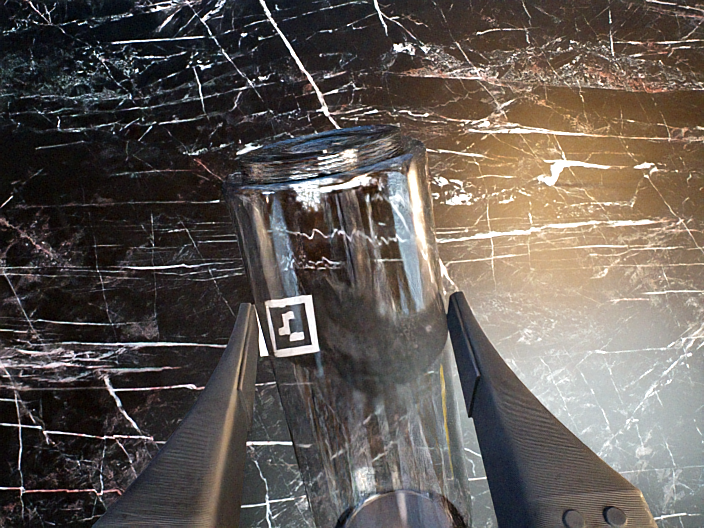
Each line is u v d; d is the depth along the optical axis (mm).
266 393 378
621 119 402
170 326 382
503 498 133
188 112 397
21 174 391
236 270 386
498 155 398
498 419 138
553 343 385
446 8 409
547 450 128
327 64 403
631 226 394
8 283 383
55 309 382
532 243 392
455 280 388
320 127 398
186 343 381
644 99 404
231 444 137
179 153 394
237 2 406
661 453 378
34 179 391
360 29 406
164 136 395
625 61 407
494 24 408
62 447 372
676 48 408
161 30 403
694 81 406
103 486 370
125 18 404
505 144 399
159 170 393
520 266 390
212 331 382
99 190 391
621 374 383
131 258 386
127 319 382
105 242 387
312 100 400
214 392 147
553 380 382
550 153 398
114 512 118
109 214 389
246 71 401
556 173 397
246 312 175
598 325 386
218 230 389
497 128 400
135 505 119
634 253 392
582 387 382
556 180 397
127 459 372
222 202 391
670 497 375
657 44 408
